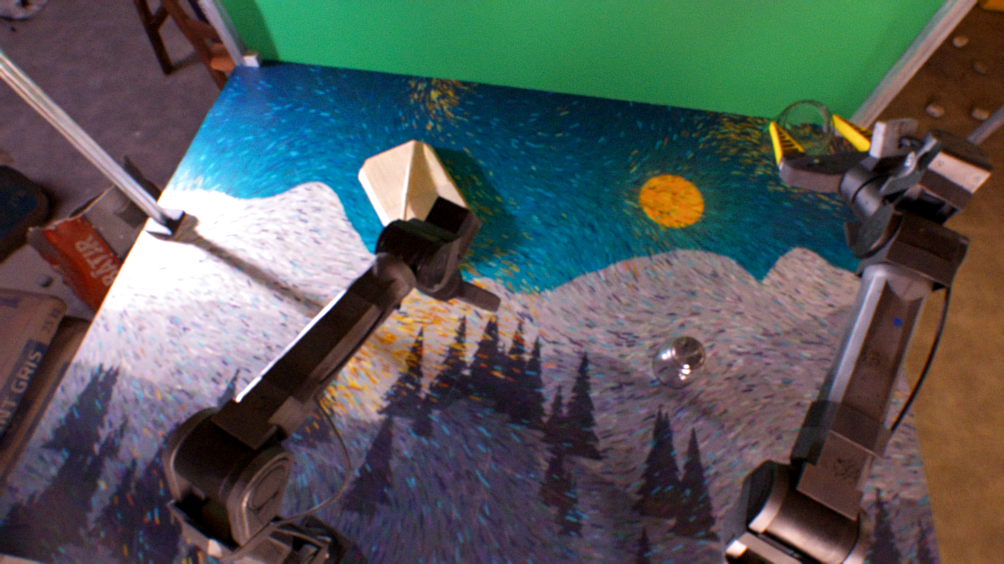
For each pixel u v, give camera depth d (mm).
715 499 783
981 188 1966
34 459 796
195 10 1515
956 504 1448
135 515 762
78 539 746
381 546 749
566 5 975
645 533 761
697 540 757
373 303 509
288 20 1098
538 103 1151
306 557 588
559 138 1105
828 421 421
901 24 904
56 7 2397
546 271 959
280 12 1083
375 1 1027
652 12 961
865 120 1076
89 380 855
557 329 907
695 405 849
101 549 740
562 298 934
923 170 469
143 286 935
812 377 872
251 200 1024
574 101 1155
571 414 840
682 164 1078
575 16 993
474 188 1043
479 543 753
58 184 1923
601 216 1016
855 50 963
